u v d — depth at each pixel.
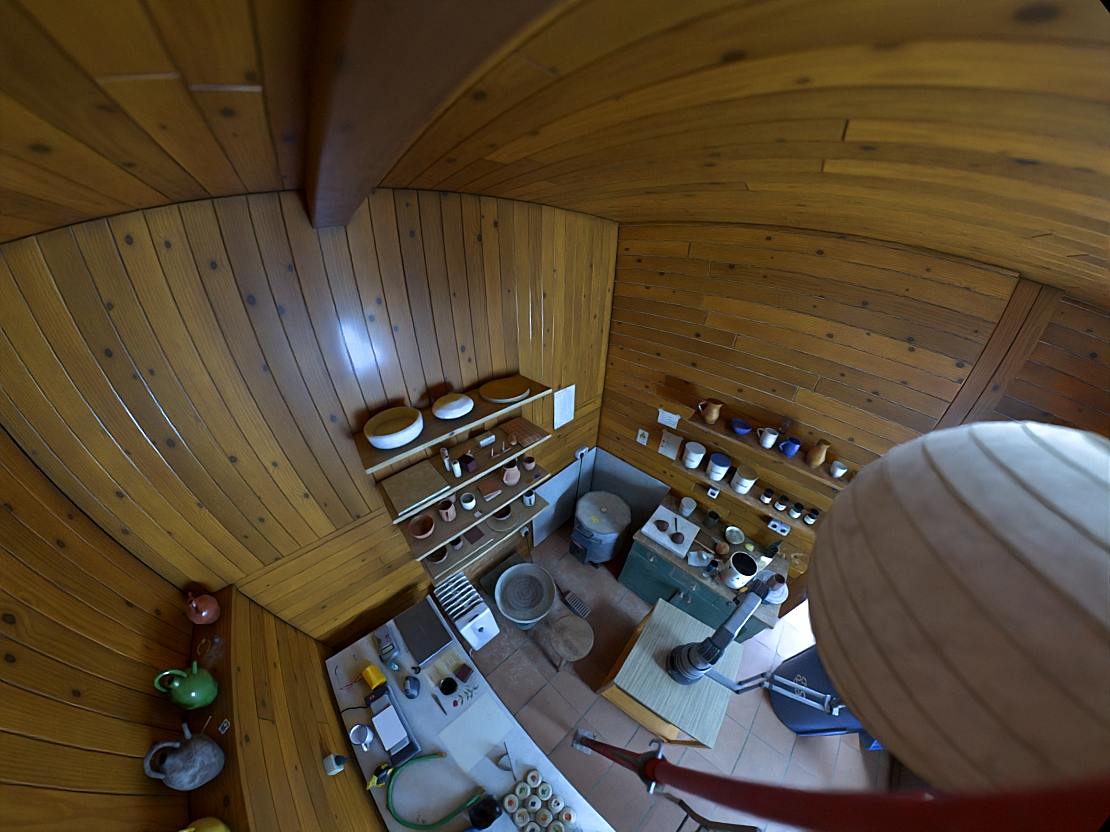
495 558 2.067
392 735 0.758
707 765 0.980
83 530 0.311
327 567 1.039
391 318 0.903
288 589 0.916
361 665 1.032
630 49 0.202
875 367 0.866
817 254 0.894
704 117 0.324
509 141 0.477
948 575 0.136
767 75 0.194
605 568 2.294
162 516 0.511
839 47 0.118
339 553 1.067
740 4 0.116
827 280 0.905
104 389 0.343
